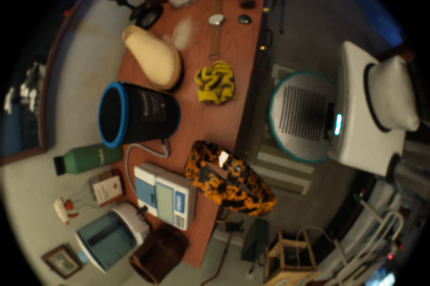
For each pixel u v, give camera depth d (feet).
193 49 0.754
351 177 2.615
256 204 0.470
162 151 0.970
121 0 0.360
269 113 2.446
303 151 2.338
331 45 2.080
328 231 3.054
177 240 0.973
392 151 0.345
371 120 0.428
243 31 0.630
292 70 2.764
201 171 0.509
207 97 0.654
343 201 2.782
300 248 2.720
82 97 0.758
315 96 2.053
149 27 0.811
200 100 0.681
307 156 2.324
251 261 3.041
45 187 0.402
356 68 0.398
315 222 3.209
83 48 0.500
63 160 0.520
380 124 0.390
